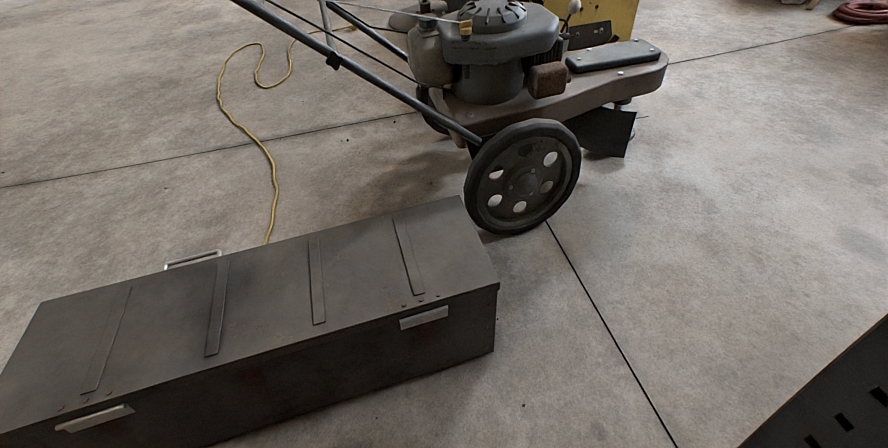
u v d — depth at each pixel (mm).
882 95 1651
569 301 1089
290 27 815
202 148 1728
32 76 2340
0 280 1280
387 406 929
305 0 3032
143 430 788
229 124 1851
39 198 1556
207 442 876
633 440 848
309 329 774
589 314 1058
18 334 1138
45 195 1567
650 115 1676
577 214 1311
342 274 861
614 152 1349
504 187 1151
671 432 854
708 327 1012
